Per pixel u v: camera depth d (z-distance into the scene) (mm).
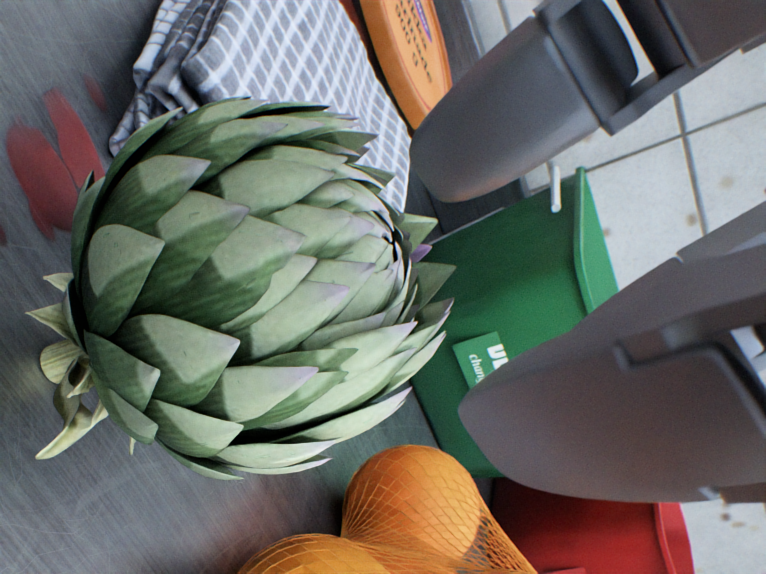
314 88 368
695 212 699
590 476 108
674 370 88
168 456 332
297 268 186
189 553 331
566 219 551
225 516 359
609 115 146
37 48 312
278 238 185
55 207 302
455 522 413
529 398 106
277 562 309
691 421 90
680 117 658
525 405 107
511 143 152
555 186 575
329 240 189
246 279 188
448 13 646
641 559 607
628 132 677
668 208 704
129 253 193
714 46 131
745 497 95
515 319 530
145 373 200
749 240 151
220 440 209
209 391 202
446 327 557
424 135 160
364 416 218
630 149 684
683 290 90
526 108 148
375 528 420
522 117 149
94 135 332
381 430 536
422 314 240
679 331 87
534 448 112
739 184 675
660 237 721
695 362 86
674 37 135
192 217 189
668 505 761
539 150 152
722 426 88
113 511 297
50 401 281
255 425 213
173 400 207
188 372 197
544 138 150
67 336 241
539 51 144
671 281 94
